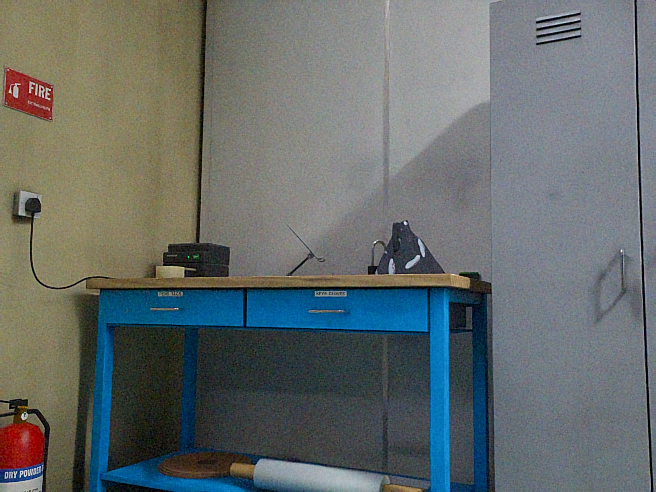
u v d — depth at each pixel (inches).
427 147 101.77
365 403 102.51
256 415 111.52
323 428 105.46
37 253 90.02
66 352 93.98
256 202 115.70
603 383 67.59
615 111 69.55
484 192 96.94
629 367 66.63
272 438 109.64
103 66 102.24
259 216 115.13
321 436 105.49
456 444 95.35
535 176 72.69
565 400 69.11
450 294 74.22
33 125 90.15
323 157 110.24
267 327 82.48
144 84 110.53
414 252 77.08
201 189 121.76
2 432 78.88
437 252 99.40
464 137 99.17
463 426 95.13
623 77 69.52
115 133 104.04
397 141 104.22
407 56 104.84
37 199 87.24
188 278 85.00
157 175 112.70
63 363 93.45
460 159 99.13
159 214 112.84
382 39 107.20
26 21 89.81
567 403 68.99
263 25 118.64
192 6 123.28
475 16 100.22
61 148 94.30
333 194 108.68
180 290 86.71
